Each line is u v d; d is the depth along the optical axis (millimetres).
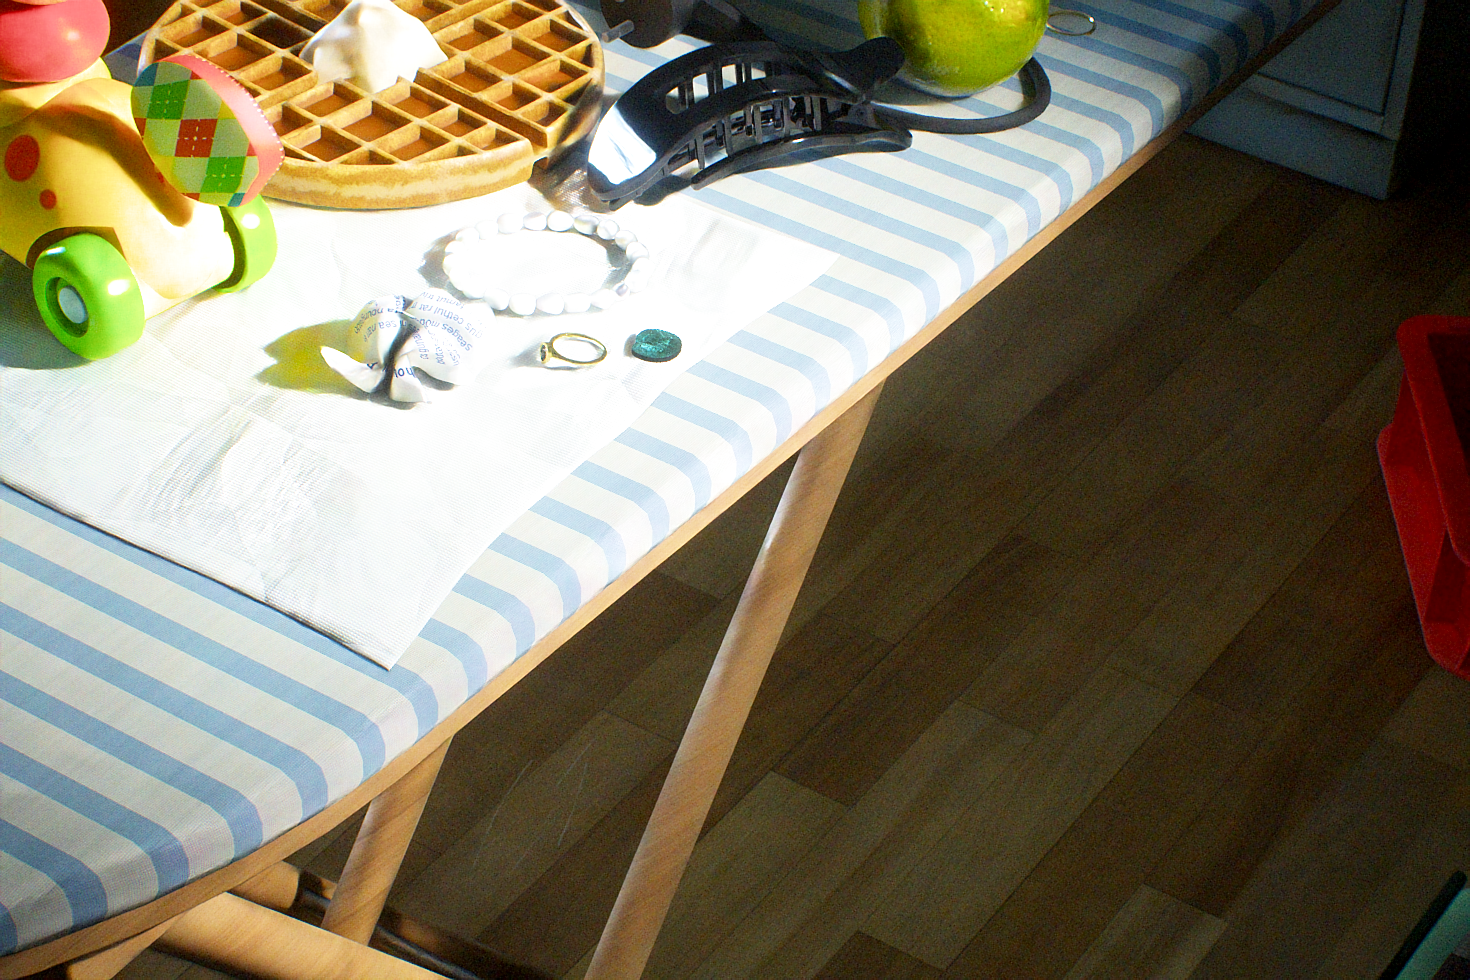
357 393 1108
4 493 1054
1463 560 2363
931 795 2284
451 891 2184
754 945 2157
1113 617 2455
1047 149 1262
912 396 2674
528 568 1037
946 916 2188
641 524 1065
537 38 1286
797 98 1238
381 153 1197
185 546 1035
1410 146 2961
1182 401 2688
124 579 1022
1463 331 2602
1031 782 2301
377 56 1239
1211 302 2809
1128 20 1349
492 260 1178
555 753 2300
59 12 1096
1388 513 2577
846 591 2464
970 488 2576
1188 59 1325
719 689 1424
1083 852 2245
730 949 2153
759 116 1196
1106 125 1279
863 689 2373
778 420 1119
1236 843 2261
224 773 952
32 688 978
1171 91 1308
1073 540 2529
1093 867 2234
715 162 1201
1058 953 2166
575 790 2270
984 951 2164
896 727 2341
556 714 2334
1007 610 2455
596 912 2175
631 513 1064
